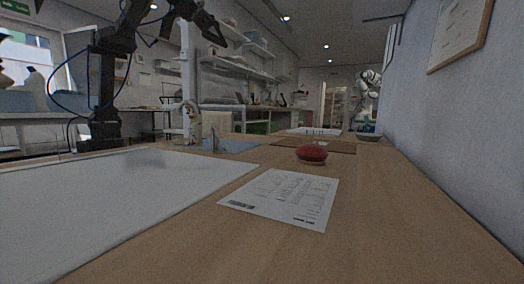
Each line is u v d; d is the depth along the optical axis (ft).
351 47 18.500
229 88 11.367
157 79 18.075
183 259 0.514
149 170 1.208
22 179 1.019
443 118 1.172
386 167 1.436
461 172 0.919
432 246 0.598
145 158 1.480
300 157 1.464
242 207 0.792
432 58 1.426
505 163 0.675
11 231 0.614
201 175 1.149
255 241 0.593
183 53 8.451
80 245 0.553
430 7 1.746
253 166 1.356
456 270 0.512
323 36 15.976
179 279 0.454
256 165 1.382
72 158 1.415
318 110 27.590
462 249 0.592
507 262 0.550
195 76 8.961
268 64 15.626
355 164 1.493
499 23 0.803
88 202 0.795
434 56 1.392
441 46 1.293
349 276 0.477
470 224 0.728
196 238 0.598
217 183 1.033
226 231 0.637
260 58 14.328
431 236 0.646
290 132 3.328
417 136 1.606
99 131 2.490
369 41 16.822
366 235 0.637
